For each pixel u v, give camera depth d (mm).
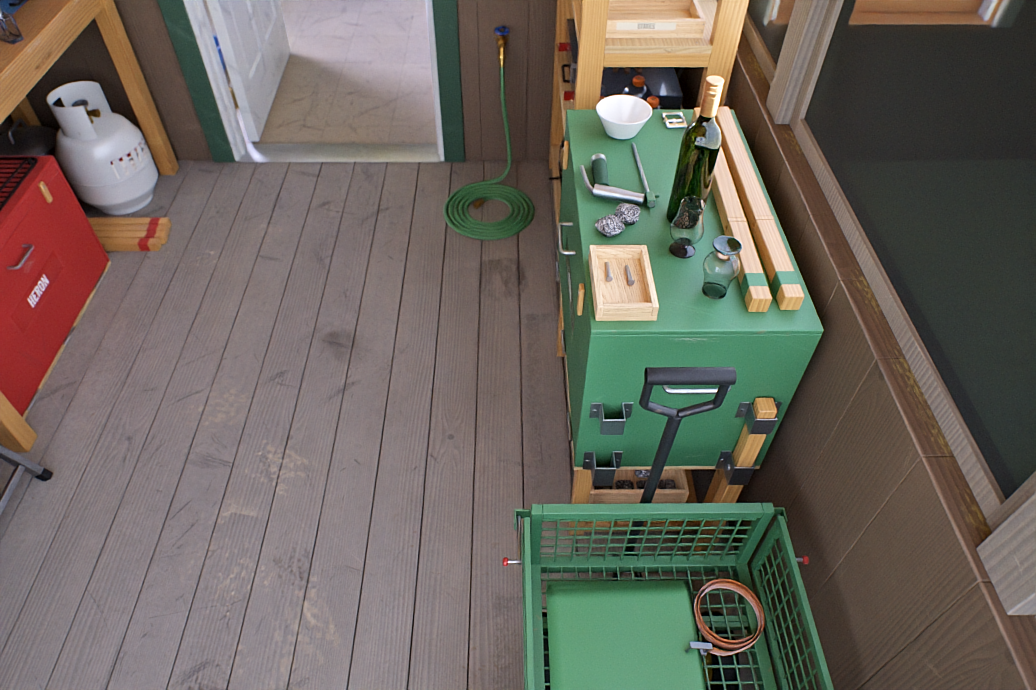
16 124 2700
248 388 2277
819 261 1395
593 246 1392
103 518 1969
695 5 1877
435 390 2276
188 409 2219
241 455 2108
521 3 2643
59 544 1916
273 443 2137
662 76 2317
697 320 1308
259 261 2682
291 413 2212
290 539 1931
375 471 2075
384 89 3543
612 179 1601
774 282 1352
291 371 2325
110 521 1963
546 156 3125
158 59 2785
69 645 1740
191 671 1702
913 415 1105
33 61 2164
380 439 2150
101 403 2233
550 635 1438
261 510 1988
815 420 1416
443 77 2835
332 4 4200
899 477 1113
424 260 2693
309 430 2170
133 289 2576
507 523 1967
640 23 1820
